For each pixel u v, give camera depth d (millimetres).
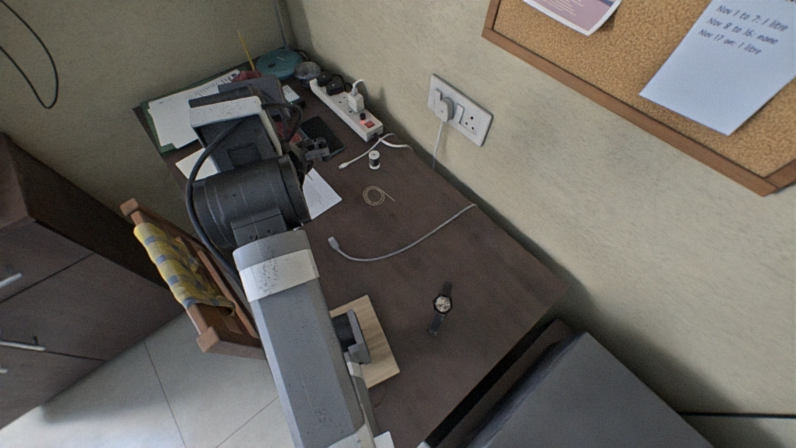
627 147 468
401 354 609
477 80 617
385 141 876
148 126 926
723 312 494
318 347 218
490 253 717
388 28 739
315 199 793
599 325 737
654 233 509
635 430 522
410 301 661
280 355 214
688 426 526
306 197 796
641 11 364
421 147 914
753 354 495
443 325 636
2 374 964
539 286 678
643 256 547
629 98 422
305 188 811
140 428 1179
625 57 400
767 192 364
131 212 652
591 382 558
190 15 939
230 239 226
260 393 1234
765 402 525
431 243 730
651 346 648
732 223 419
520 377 692
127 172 1128
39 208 783
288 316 219
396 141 895
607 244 592
